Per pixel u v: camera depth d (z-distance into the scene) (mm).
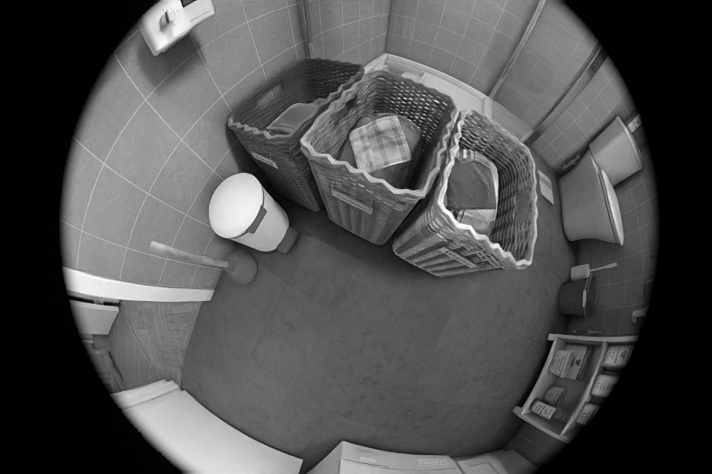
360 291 612
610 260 329
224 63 239
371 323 580
